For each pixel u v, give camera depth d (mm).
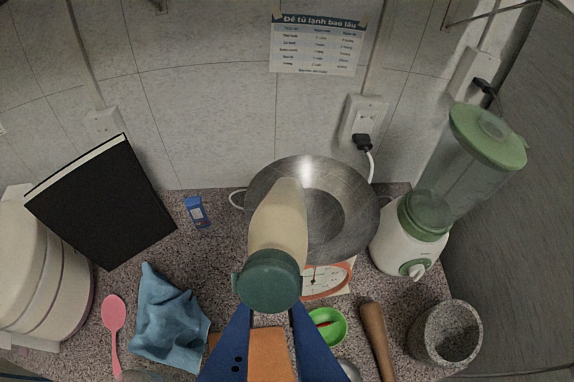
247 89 439
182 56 360
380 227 539
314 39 368
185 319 414
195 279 517
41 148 437
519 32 321
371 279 551
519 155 271
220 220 611
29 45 233
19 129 368
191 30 325
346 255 346
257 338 435
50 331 291
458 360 348
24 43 224
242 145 556
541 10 235
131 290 479
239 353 108
